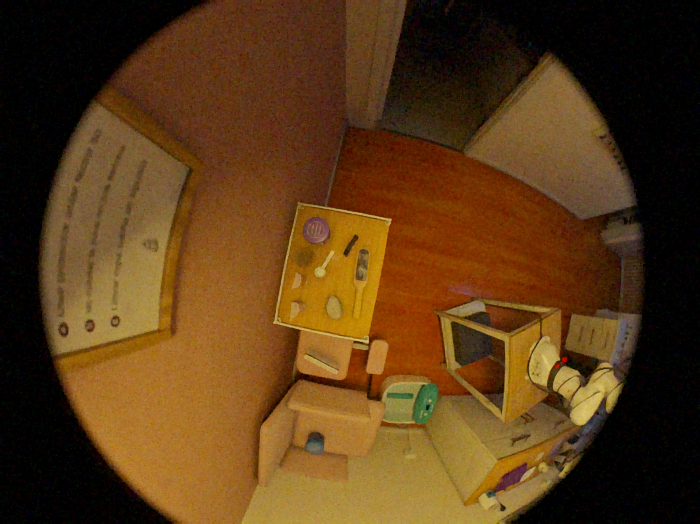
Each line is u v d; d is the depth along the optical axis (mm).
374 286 688
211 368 332
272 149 420
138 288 156
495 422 872
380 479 800
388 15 444
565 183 1074
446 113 1430
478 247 1386
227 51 155
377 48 676
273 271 627
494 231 1388
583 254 1366
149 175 140
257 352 587
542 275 1369
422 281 1382
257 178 394
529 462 483
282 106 389
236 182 323
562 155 829
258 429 649
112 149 83
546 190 1326
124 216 123
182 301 244
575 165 812
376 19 487
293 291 690
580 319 1117
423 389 1187
